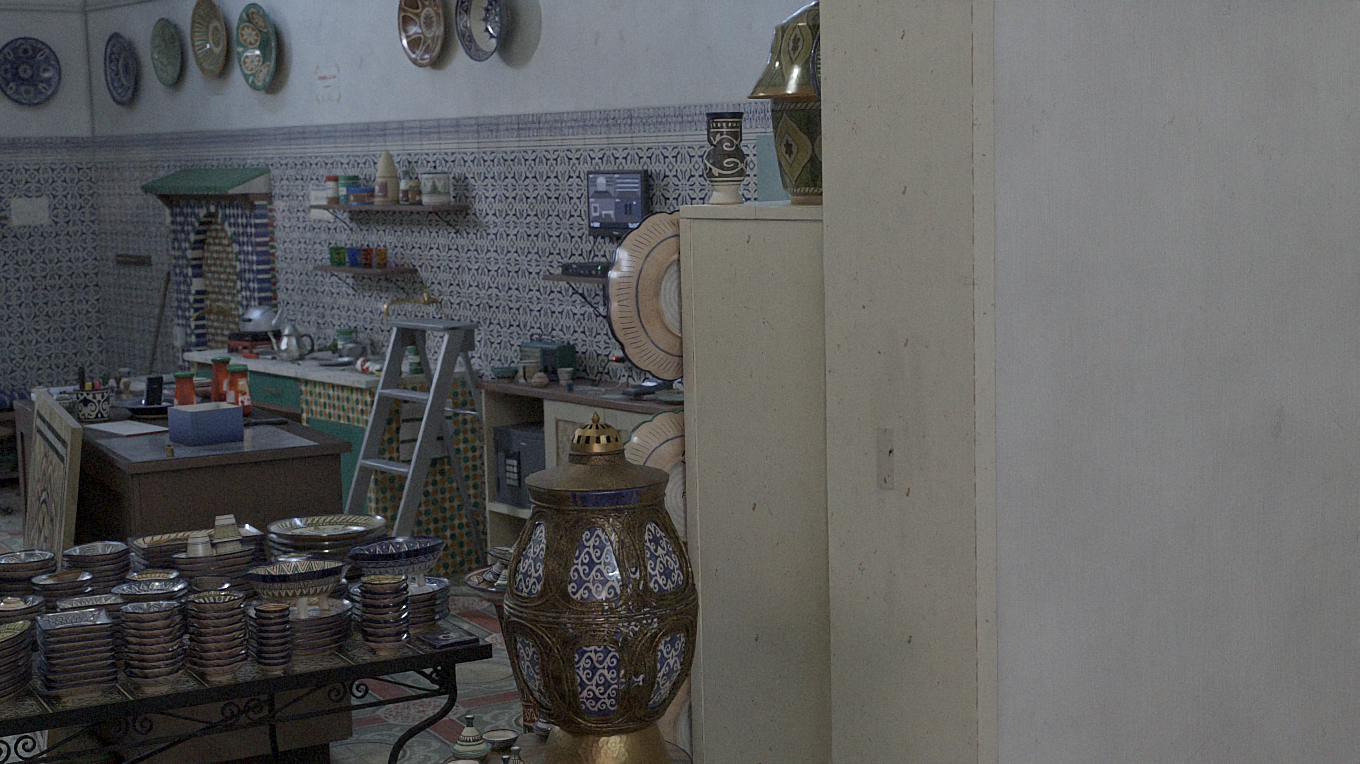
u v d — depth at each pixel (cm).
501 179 796.8
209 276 1014.2
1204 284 306.0
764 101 666.0
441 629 437.7
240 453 542.4
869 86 284.0
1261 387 317.3
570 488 298.1
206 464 538.0
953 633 280.7
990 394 275.3
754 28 667.5
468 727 318.9
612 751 304.6
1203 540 310.8
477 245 815.5
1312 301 324.3
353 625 443.6
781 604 317.8
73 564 455.6
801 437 310.2
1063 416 287.5
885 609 291.4
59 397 639.0
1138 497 299.8
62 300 1119.9
